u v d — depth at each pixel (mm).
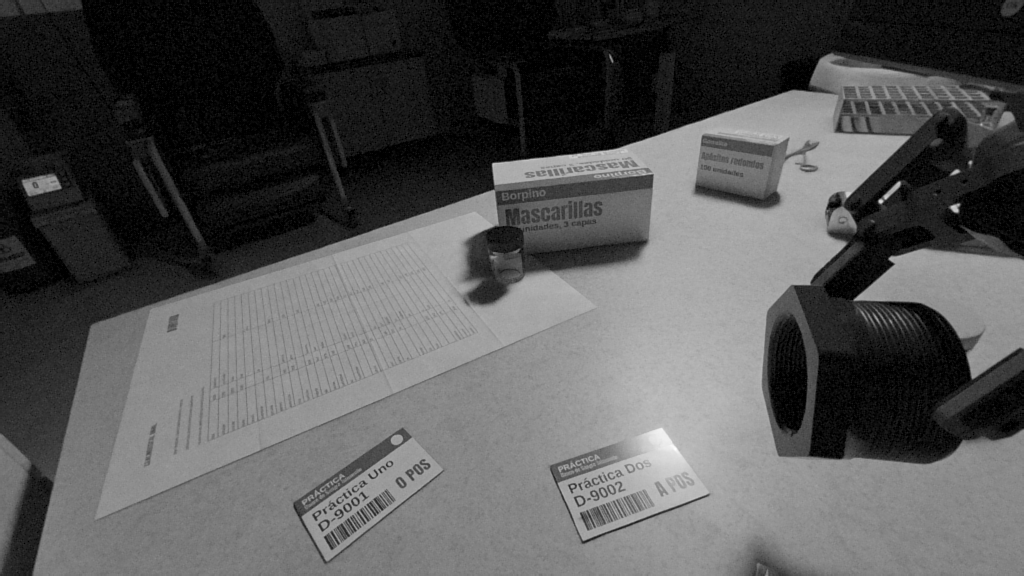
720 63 3627
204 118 2408
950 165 217
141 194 3092
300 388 401
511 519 285
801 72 2856
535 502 293
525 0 3179
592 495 292
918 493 274
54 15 2564
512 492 300
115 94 2822
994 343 368
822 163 711
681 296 460
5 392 1627
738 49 3472
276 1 3066
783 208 598
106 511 317
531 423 346
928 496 272
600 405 354
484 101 3029
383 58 3137
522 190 513
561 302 470
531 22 3230
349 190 3041
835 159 719
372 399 381
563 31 2412
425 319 468
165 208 2088
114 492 329
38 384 1647
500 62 2714
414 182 3049
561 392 369
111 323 521
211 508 312
